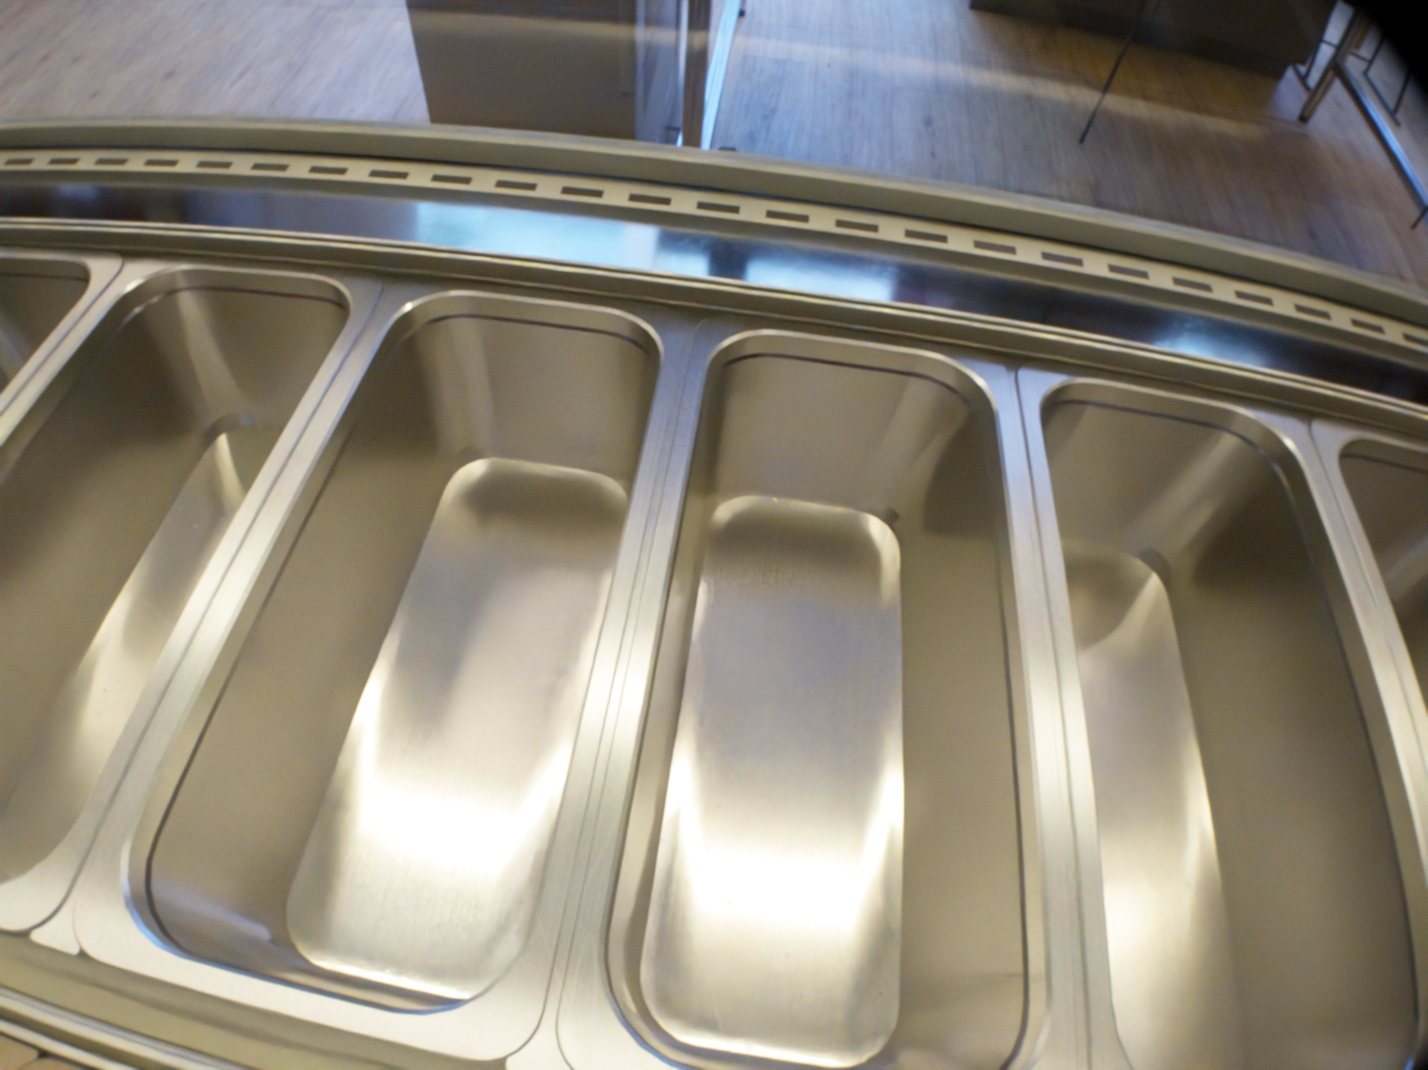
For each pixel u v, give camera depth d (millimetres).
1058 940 253
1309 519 370
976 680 353
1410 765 287
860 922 368
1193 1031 339
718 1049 335
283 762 360
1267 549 397
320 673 386
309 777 384
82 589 430
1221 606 426
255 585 327
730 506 503
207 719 305
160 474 484
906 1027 336
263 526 340
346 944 357
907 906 367
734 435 470
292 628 358
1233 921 362
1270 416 397
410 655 441
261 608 334
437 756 409
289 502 347
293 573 354
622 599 324
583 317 432
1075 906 261
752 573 477
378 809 392
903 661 442
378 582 436
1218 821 390
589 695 300
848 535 494
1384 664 314
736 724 422
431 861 379
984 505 383
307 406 380
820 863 383
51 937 246
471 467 516
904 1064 312
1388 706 303
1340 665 334
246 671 326
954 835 341
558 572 474
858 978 354
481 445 515
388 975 349
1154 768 412
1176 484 446
